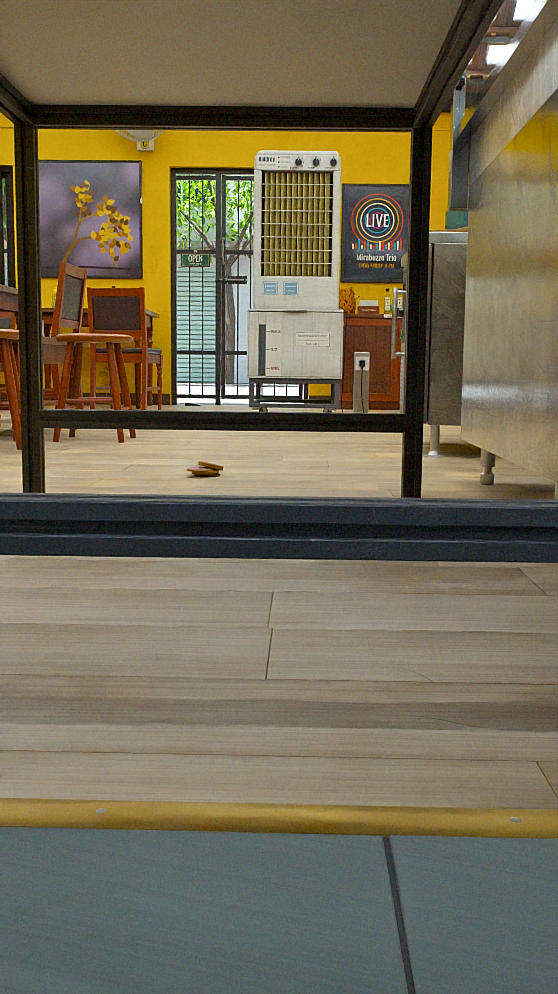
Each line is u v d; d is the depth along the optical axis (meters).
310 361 5.405
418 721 0.887
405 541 0.728
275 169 5.474
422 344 2.191
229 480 2.768
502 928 0.560
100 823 0.679
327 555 0.730
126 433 4.666
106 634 1.163
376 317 7.576
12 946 0.537
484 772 0.776
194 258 8.044
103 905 0.580
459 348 3.515
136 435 4.536
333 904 0.584
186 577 1.484
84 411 2.220
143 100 2.091
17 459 3.313
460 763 0.793
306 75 1.899
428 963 0.526
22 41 1.720
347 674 1.022
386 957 0.532
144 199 7.944
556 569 1.576
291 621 1.233
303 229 5.534
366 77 1.908
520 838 0.668
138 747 0.819
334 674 1.021
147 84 1.973
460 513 0.724
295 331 5.385
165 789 0.738
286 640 1.147
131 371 8.133
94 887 0.599
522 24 1.878
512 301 2.114
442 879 0.613
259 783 0.751
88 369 8.139
